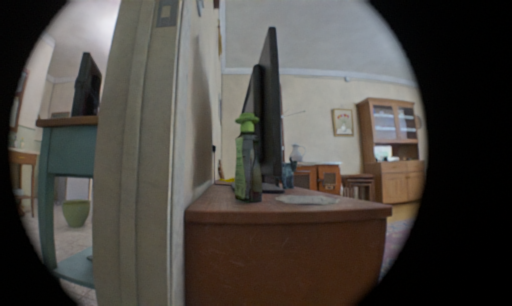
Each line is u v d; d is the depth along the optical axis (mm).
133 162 261
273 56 491
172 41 292
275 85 481
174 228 267
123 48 294
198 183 560
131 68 282
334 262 337
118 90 284
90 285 427
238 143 492
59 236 1449
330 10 1934
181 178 311
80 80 500
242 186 458
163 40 293
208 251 351
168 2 302
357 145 3144
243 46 2744
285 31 2378
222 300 337
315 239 345
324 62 3043
